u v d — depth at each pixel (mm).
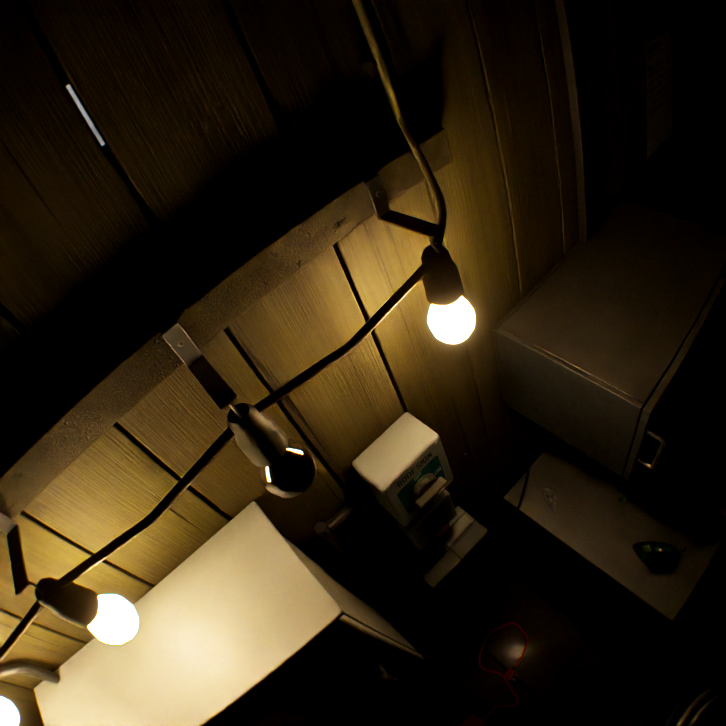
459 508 1018
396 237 552
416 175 482
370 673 670
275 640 456
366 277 551
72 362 369
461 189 585
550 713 1383
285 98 385
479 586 1531
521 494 1126
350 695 674
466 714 1316
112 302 373
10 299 310
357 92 427
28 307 323
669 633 1406
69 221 318
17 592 295
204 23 306
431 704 1560
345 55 398
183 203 375
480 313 737
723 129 1817
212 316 408
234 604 499
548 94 614
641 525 1008
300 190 443
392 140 482
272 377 528
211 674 444
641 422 604
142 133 323
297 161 434
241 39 339
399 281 589
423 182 538
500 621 1712
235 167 390
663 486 1048
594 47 632
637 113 821
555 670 1494
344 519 707
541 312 766
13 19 213
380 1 386
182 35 301
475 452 955
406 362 670
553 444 1252
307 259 446
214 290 398
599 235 847
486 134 567
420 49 444
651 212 844
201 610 504
